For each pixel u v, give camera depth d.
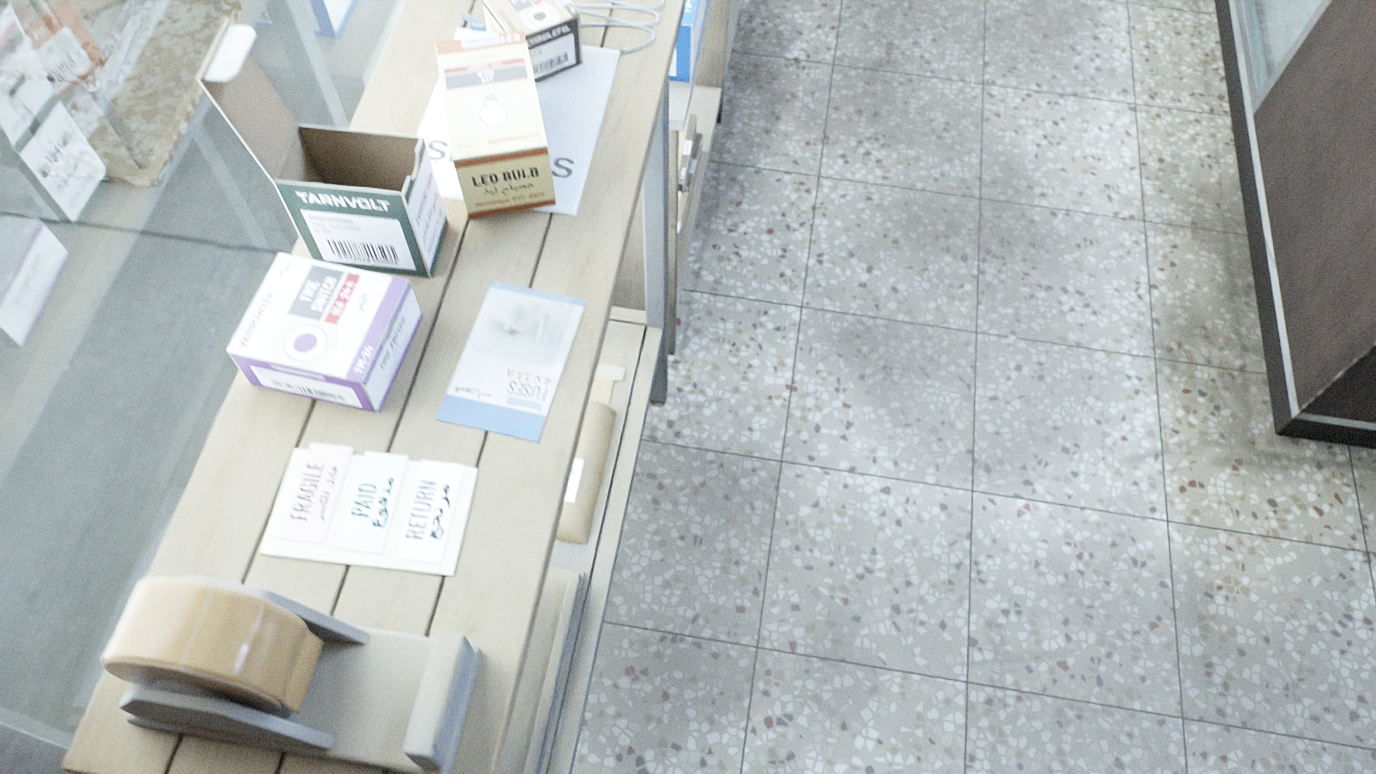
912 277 1.792
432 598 0.663
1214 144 1.966
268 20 2.079
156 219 1.819
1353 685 1.451
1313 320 1.529
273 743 0.605
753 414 1.648
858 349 1.715
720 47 1.805
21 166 1.873
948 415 1.655
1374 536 1.566
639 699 1.419
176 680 0.551
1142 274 1.806
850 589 1.505
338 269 0.735
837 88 2.019
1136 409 1.668
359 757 0.602
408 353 0.755
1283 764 1.395
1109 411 1.665
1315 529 1.569
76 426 1.611
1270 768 1.392
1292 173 1.661
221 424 0.722
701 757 1.382
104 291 1.739
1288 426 1.623
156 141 1.867
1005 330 1.740
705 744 1.391
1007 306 1.765
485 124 0.773
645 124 0.875
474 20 0.924
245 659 0.545
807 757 1.385
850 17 2.122
